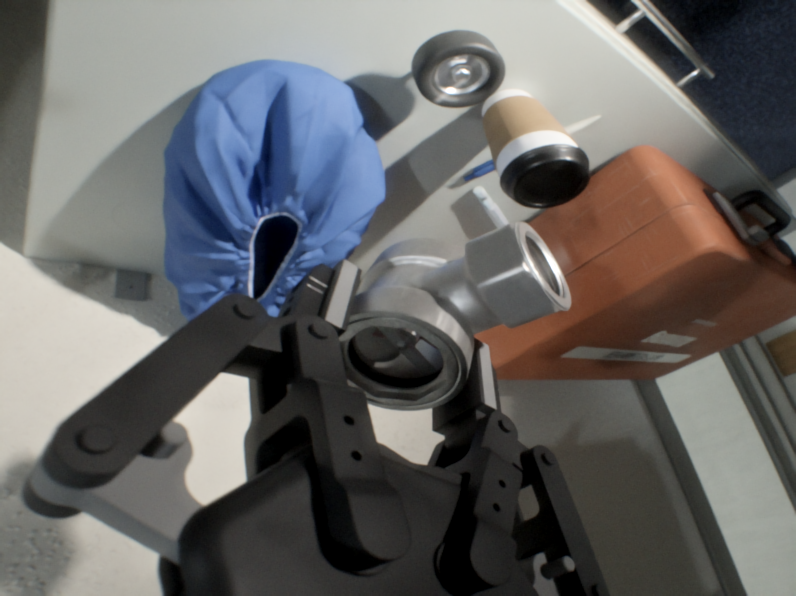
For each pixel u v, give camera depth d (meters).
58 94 0.275
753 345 1.921
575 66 0.369
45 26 0.546
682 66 1.306
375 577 0.085
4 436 0.326
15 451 0.326
